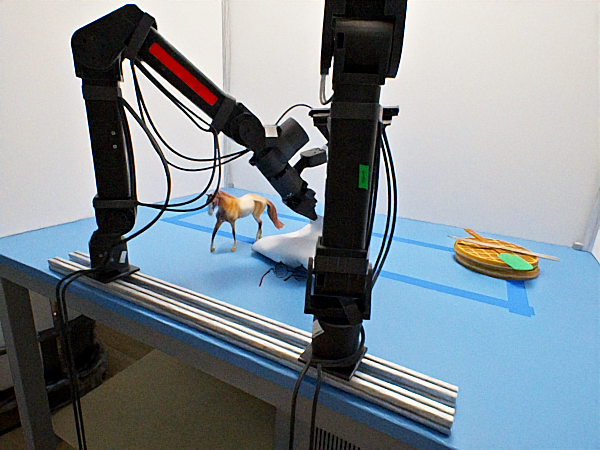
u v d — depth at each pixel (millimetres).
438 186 1139
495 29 977
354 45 370
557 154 977
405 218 1208
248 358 486
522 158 1016
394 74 391
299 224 1079
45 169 910
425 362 498
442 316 616
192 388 1163
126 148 618
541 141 987
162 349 592
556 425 409
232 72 1401
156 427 1019
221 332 522
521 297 701
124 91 1056
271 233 985
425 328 578
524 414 421
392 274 769
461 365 496
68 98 927
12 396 1247
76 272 618
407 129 1143
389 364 458
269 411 1091
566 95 940
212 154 1433
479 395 444
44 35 857
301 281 714
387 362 462
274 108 1351
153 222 587
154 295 592
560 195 996
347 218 414
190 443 976
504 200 1062
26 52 833
